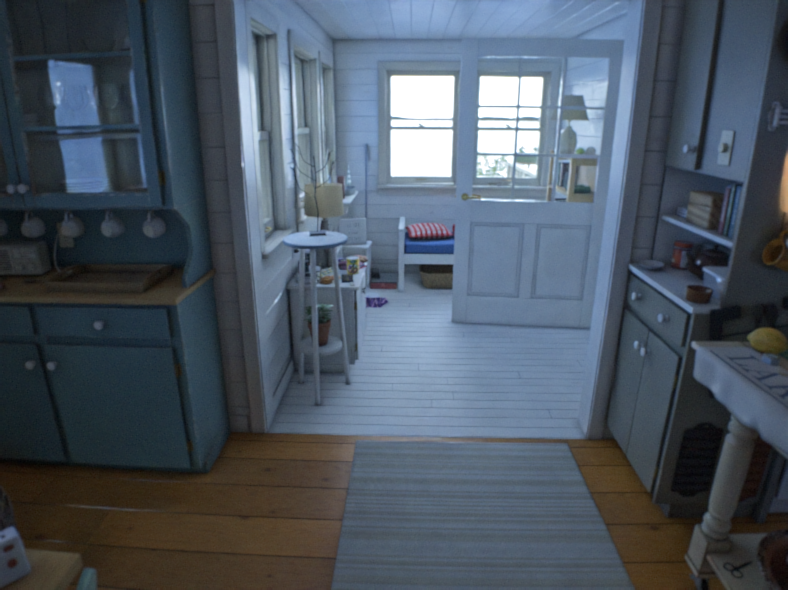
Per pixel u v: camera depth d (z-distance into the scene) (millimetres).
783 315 1729
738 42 1623
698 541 1657
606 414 2536
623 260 2270
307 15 3534
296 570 1805
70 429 2171
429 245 4627
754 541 1647
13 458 2332
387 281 5073
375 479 2275
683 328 1812
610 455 2440
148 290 2048
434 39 4652
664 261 2264
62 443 2211
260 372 2511
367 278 4839
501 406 2873
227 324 2451
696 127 1861
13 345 2053
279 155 2886
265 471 2329
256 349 2467
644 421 2104
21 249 2186
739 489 1538
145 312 1984
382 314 4222
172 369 2059
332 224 4353
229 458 2416
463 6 3275
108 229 2063
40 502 2092
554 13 3430
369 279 4965
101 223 2300
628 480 2263
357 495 2175
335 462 2398
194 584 1736
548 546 1903
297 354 3218
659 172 2162
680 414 1862
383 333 3850
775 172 1579
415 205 5138
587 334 3837
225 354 2501
